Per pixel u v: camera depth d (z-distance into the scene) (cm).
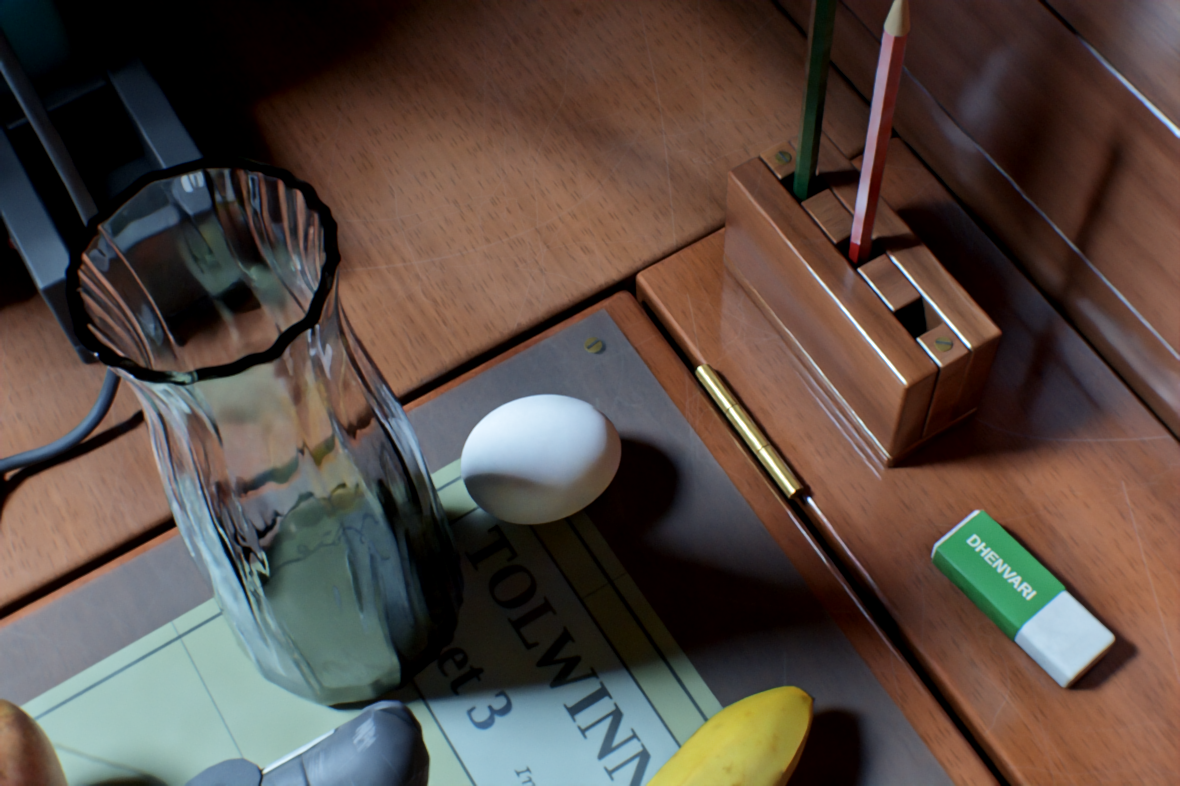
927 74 62.4
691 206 64.9
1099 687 53.8
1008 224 62.5
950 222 63.9
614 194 65.3
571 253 63.9
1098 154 54.9
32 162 63.5
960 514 57.3
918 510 57.5
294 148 67.3
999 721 53.4
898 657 54.7
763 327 61.7
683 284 62.9
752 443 58.6
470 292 63.2
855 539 57.0
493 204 65.3
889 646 54.9
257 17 71.2
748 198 57.7
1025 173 59.6
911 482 58.1
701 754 49.4
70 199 64.9
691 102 67.6
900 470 58.3
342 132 67.6
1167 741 52.8
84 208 52.0
